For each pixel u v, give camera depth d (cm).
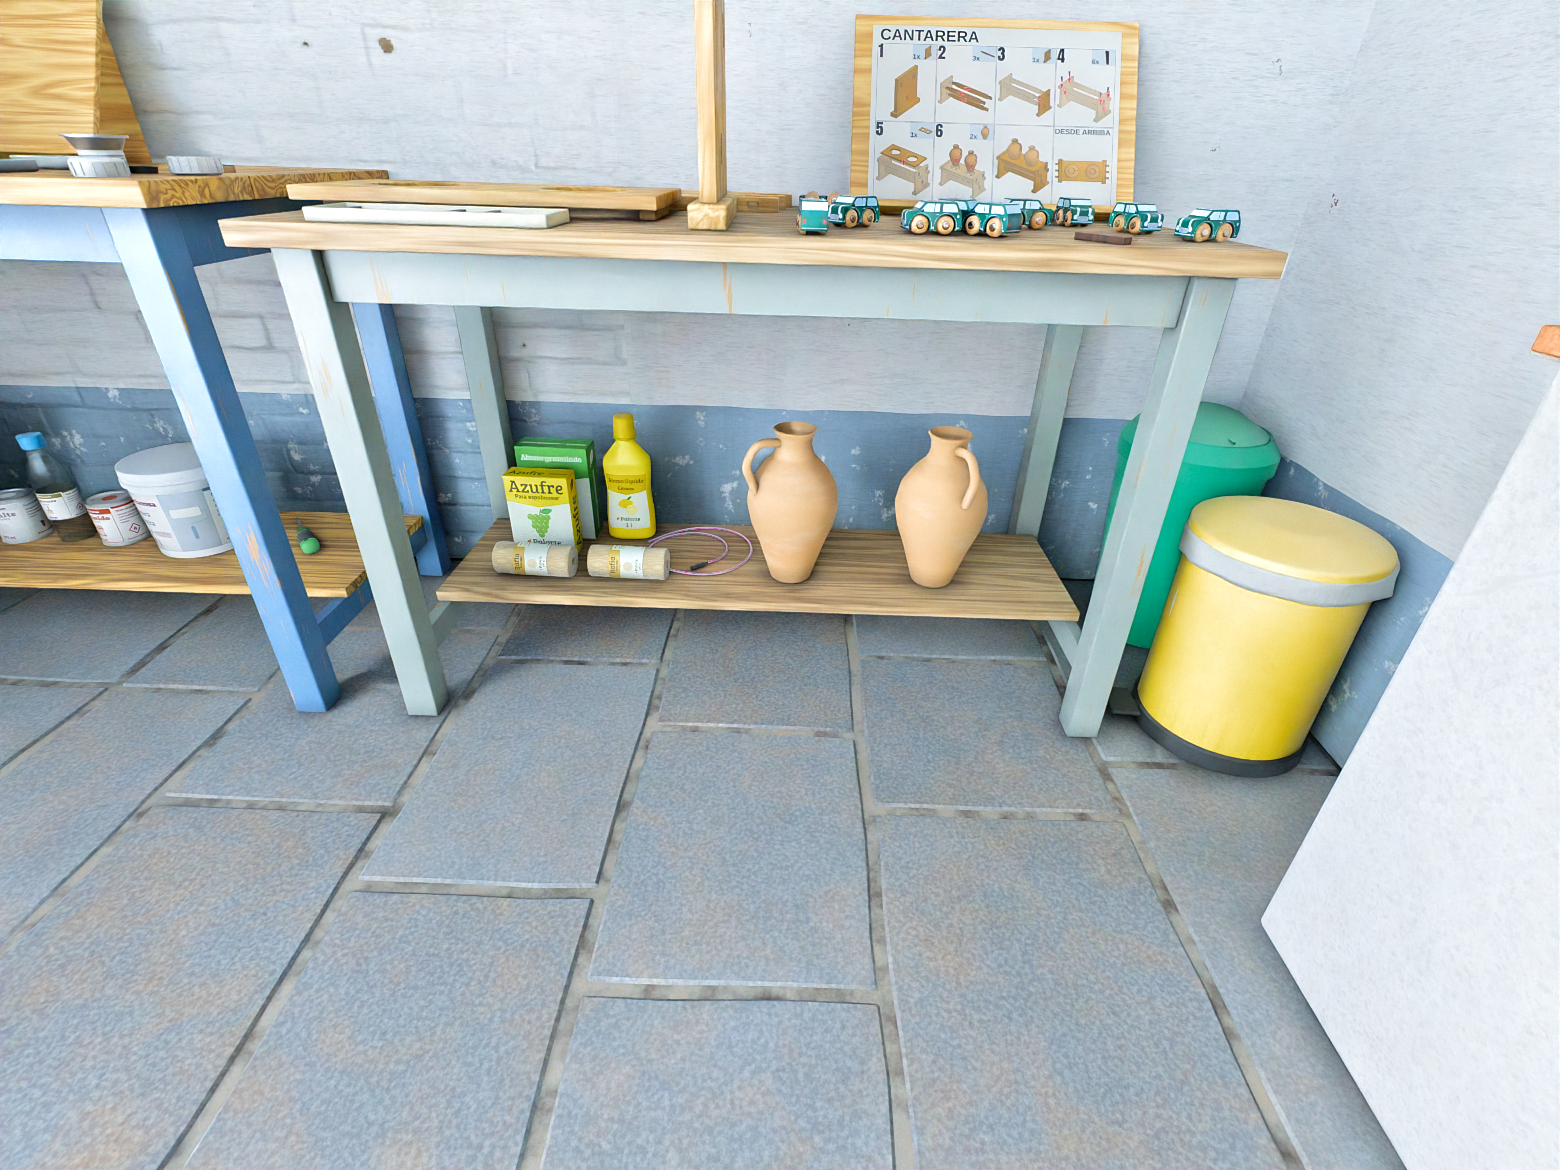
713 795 122.3
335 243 93.9
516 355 163.2
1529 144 101.2
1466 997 72.1
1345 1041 87.2
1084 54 129.2
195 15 133.6
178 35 135.2
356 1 132.4
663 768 127.4
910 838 115.6
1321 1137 81.4
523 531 154.7
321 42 135.4
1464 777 73.1
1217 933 102.8
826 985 95.1
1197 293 98.0
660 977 95.2
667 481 177.4
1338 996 88.6
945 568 145.5
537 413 169.6
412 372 165.5
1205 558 119.7
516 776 124.8
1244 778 128.9
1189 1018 92.4
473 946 98.1
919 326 158.2
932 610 143.5
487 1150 78.4
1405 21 123.0
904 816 119.4
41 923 99.5
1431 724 77.0
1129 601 121.9
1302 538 113.8
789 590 147.4
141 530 157.9
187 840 111.7
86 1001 90.7
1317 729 137.9
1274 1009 93.7
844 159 143.1
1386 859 82.2
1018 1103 83.5
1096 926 103.2
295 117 141.6
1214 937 102.2
